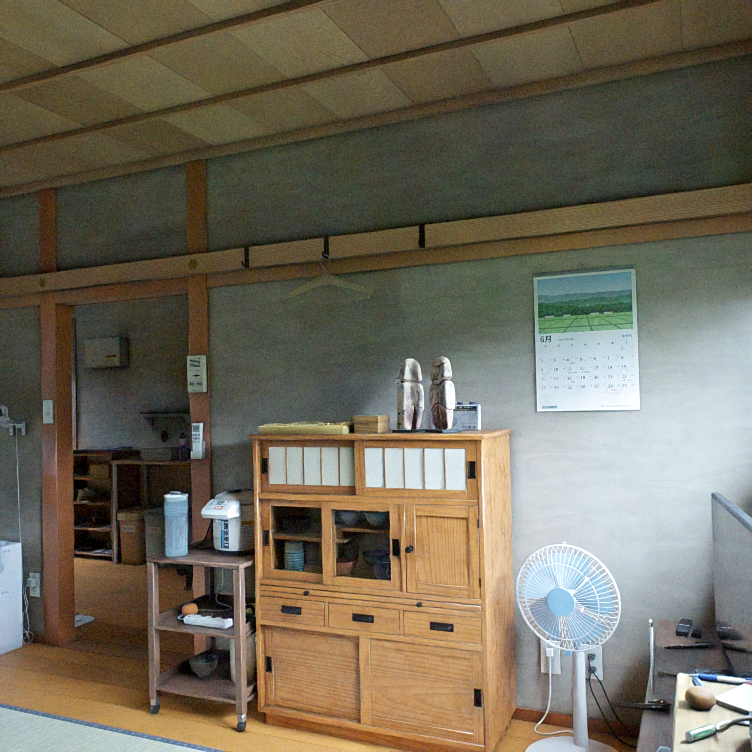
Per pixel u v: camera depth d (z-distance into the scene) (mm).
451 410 2532
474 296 2840
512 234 2736
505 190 2795
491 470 2498
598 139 2656
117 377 6113
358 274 3047
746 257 2453
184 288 3400
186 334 5824
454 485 2443
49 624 3723
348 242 3018
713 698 1142
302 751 2532
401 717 2510
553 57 2529
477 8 2199
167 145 3299
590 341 2653
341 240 3032
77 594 4727
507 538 2670
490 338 2812
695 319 2515
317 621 2642
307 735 2652
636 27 2337
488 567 2424
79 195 3698
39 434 3791
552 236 2708
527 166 2762
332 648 2643
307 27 2287
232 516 2797
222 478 3315
